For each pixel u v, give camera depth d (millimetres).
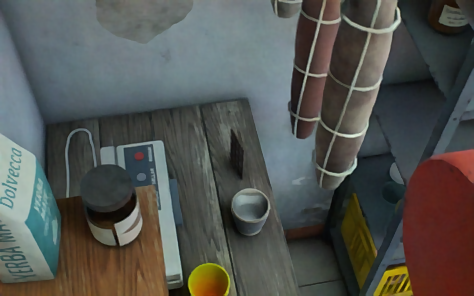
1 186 675
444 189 339
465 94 1144
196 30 1386
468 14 301
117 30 1340
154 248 839
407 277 2120
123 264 823
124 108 1550
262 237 1351
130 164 1374
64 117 1534
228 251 1331
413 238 392
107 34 1345
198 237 1347
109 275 813
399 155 1525
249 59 1495
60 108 1505
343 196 2069
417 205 379
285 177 1963
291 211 2152
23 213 687
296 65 632
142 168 1368
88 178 768
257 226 1300
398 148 1538
